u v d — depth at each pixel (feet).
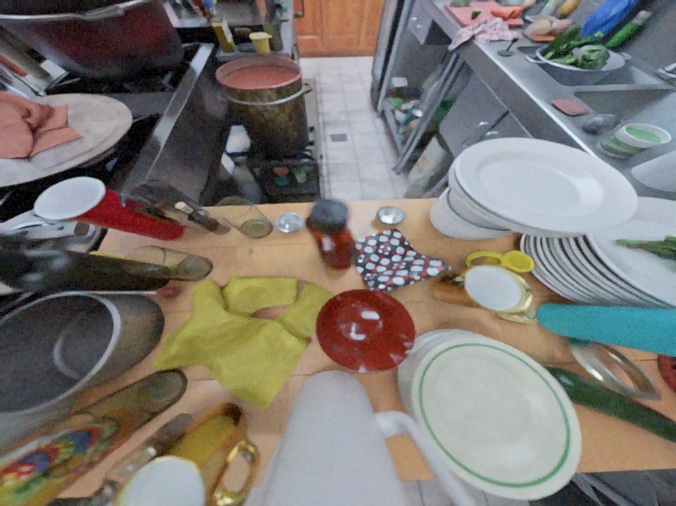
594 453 0.677
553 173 0.728
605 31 2.165
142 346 0.771
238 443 0.616
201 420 0.623
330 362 0.812
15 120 1.296
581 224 0.570
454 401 0.647
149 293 0.955
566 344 0.832
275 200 4.838
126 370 0.783
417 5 3.442
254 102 2.326
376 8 7.047
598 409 0.629
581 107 1.600
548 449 0.569
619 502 1.414
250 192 4.488
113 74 1.996
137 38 1.840
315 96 7.081
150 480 0.520
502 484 0.532
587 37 1.900
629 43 2.105
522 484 0.532
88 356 0.821
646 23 1.989
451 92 4.980
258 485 0.651
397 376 0.787
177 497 0.527
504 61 2.051
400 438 0.701
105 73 1.976
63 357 0.820
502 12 2.447
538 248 0.890
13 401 0.621
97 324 0.879
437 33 3.228
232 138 5.160
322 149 5.726
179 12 2.905
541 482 0.533
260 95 2.242
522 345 0.832
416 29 3.531
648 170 1.213
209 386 0.779
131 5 1.679
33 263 0.555
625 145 1.274
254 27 2.664
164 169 1.719
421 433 0.502
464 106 2.560
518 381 0.668
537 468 0.549
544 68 2.048
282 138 2.897
